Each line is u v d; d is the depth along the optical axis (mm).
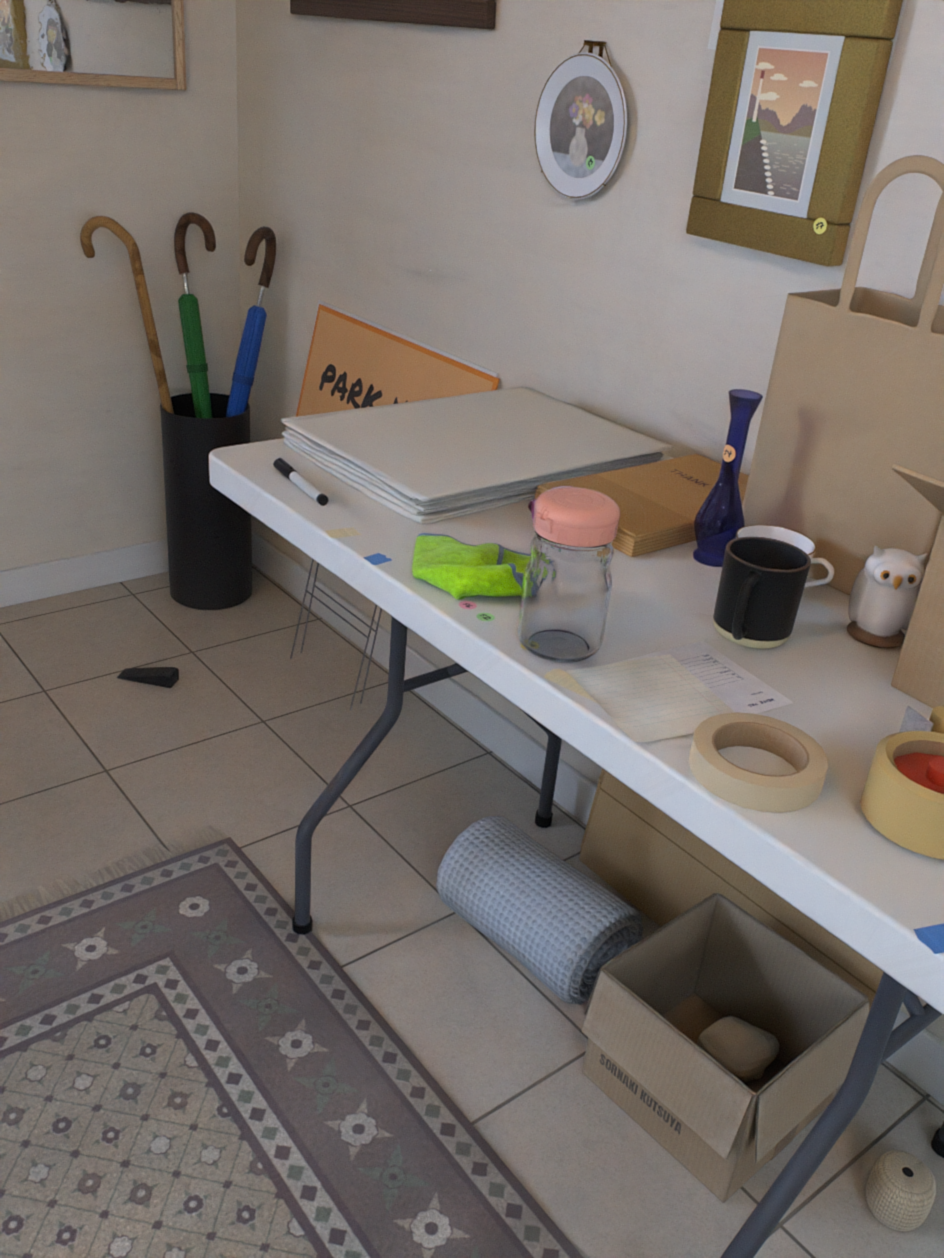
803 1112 1373
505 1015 1615
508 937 1699
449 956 1710
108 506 2648
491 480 1381
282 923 1735
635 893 1842
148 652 2450
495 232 1863
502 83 1767
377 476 1360
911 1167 1362
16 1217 1279
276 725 2236
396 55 1960
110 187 2342
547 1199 1361
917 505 1151
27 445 2465
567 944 1595
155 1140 1381
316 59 2157
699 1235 1336
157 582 2756
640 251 1622
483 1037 1576
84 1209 1294
